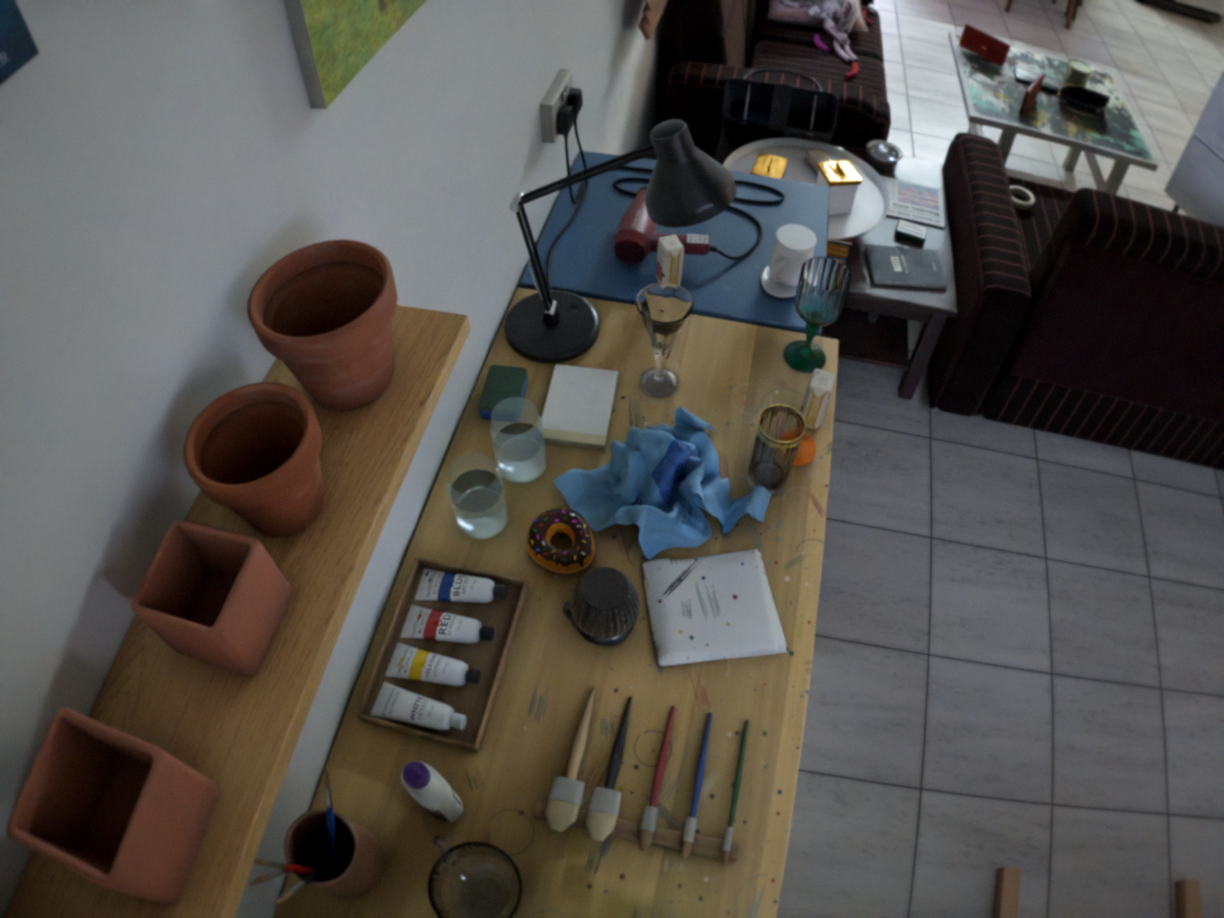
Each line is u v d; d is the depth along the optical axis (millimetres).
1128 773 1708
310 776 974
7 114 375
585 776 1003
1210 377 1906
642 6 2225
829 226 2131
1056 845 1623
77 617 522
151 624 523
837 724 1826
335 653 1006
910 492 2202
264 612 562
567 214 1652
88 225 469
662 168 1097
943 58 3747
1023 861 1608
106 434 530
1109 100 2511
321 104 701
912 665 1907
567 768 993
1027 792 1704
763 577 1159
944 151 3207
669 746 1025
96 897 460
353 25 708
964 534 2121
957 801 1704
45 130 408
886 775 1750
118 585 567
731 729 1038
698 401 1359
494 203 1309
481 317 1363
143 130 497
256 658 558
